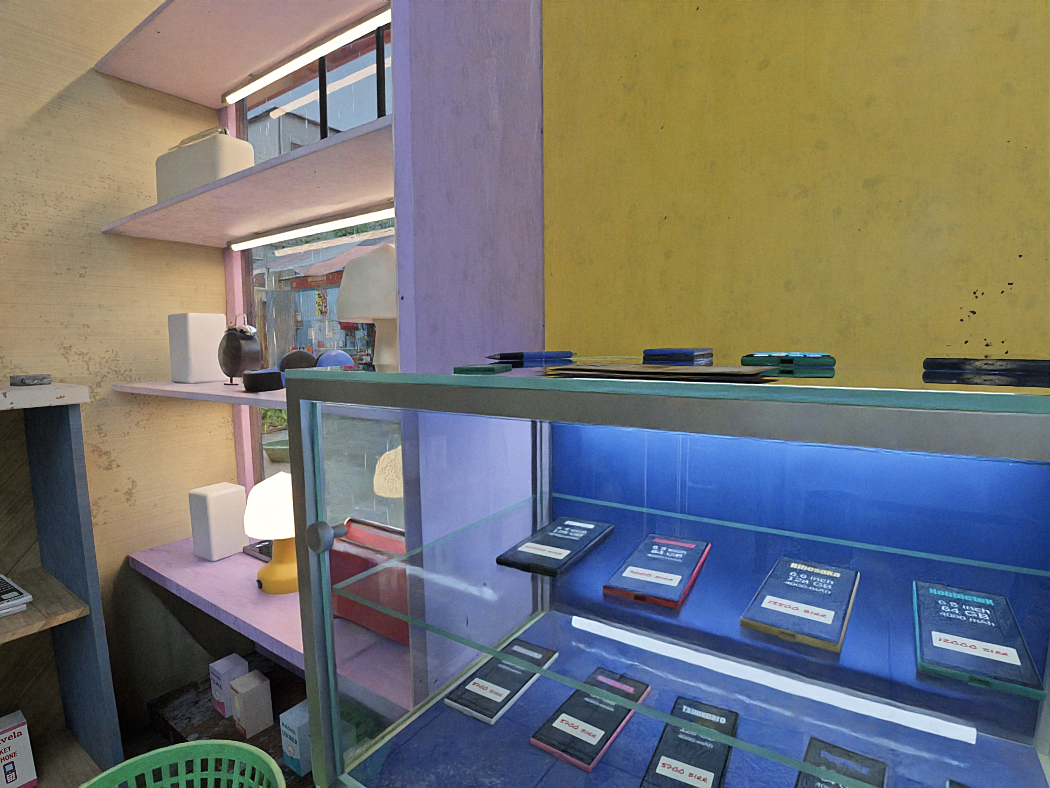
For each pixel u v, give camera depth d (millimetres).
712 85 691
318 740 504
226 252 1373
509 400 340
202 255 1339
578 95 798
